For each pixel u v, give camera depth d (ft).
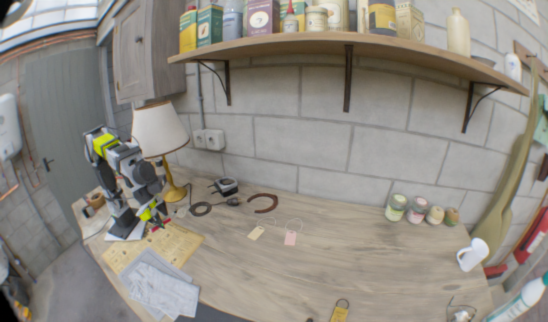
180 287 1.168
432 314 0.799
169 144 1.914
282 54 1.920
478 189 1.602
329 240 1.831
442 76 1.387
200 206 2.320
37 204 1.740
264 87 2.191
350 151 2.156
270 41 1.207
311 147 2.308
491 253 1.204
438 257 1.343
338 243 1.782
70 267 2.195
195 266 1.454
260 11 1.200
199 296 1.163
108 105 4.543
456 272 1.081
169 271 1.324
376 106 1.831
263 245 1.783
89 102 3.632
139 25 1.657
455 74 1.226
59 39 1.646
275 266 1.543
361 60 1.686
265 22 1.233
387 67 1.613
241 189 2.738
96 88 3.775
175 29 2.014
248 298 1.215
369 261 1.518
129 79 2.165
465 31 0.687
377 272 1.382
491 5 0.583
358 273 1.409
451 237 1.532
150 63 1.847
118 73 2.225
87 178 3.889
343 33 1.021
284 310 1.124
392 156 1.979
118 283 0.996
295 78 2.020
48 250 1.763
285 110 2.226
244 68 2.172
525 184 1.090
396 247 1.622
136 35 1.640
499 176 1.372
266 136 2.466
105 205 2.011
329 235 1.898
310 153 2.346
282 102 2.196
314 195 2.590
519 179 0.996
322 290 1.288
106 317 1.645
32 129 1.472
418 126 1.723
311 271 1.483
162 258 1.446
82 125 3.522
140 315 0.804
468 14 0.874
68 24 1.661
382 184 2.164
